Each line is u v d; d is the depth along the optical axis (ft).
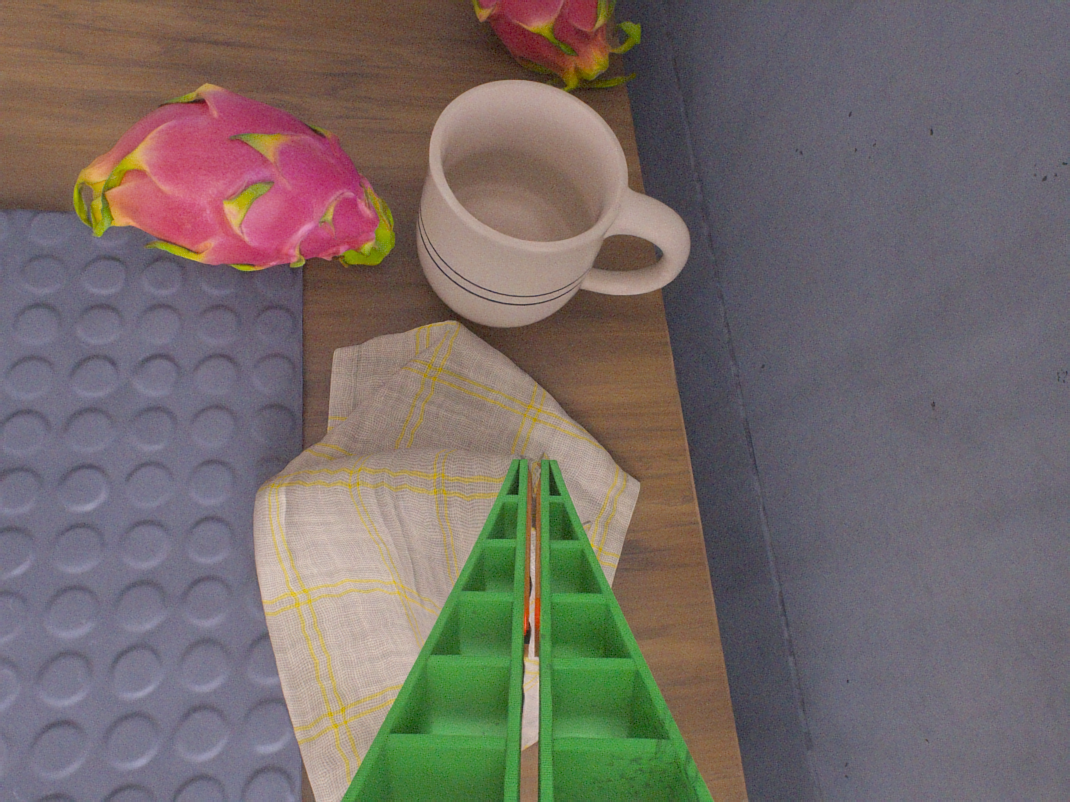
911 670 0.990
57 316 1.097
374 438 1.120
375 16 1.429
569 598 0.472
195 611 1.005
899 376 1.000
